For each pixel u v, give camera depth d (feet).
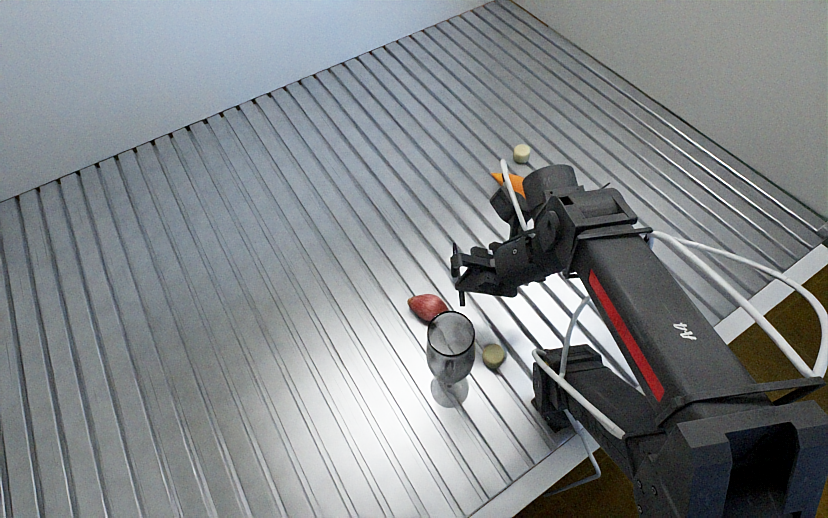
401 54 3.602
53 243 2.718
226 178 2.952
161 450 2.105
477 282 1.838
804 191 2.648
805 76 2.364
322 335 2.385
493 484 1.948
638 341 1.056
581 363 1.710
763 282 2.420
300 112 3.277
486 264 1.815
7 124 2.628
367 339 2.323
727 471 0.823
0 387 2.252
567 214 1.349
